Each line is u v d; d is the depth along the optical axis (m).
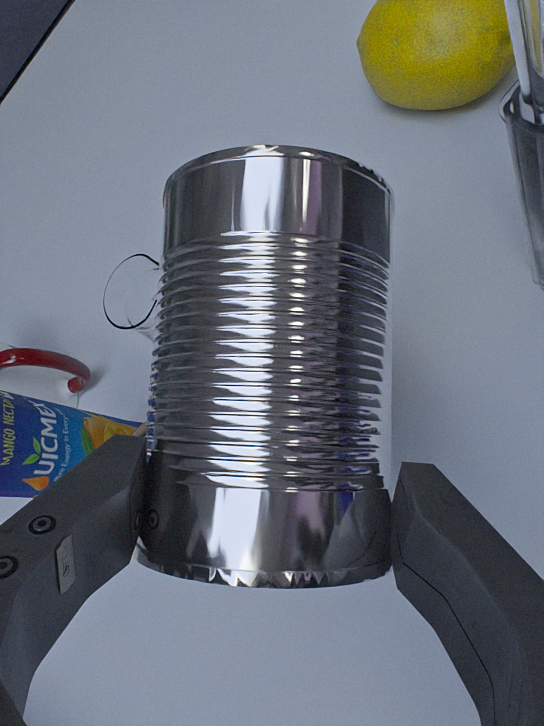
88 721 0.339
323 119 0.380
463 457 0.273
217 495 0.126
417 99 0.305
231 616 0.311
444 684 0.250
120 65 0.526
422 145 0.335
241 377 0.130
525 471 0.258
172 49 0.491
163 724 0.313
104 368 0.419
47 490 0.120
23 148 0.574
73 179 0.511
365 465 0.135
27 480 0.257
